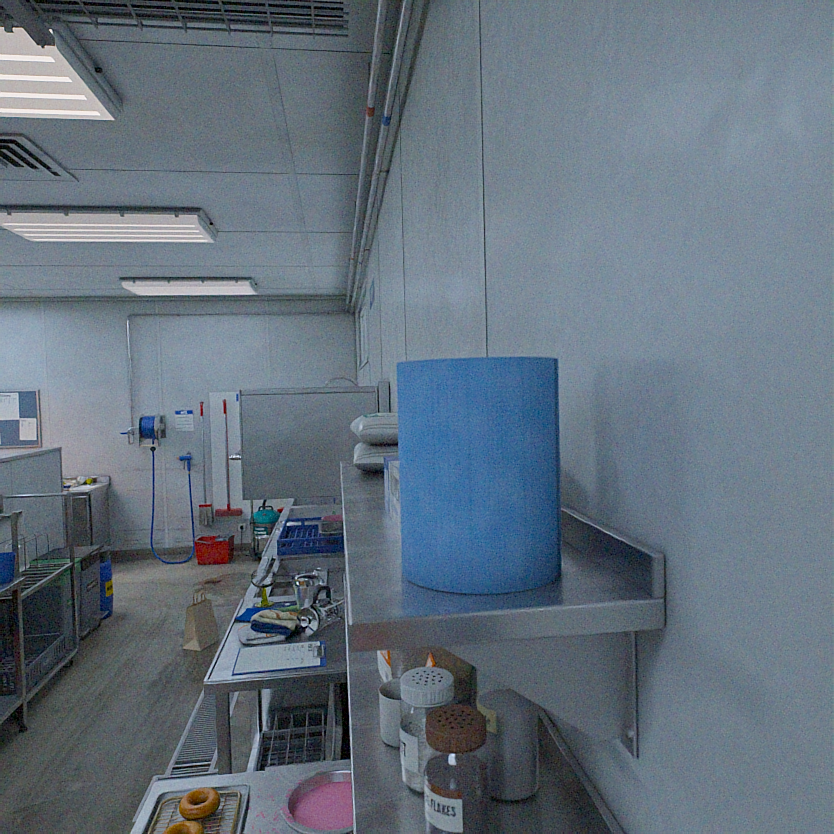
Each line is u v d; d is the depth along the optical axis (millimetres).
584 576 559
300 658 2252
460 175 1230
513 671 552
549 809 670
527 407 520
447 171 1364
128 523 7223
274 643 2405
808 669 348
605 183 584
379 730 835
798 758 358
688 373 457
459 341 1290
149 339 7183
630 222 538
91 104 2276
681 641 478
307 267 5726
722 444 419
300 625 2470
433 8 1476
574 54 648
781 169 357
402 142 2176
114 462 7180
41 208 3720
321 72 2260
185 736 3438
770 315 369
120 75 2247
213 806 1409
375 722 856
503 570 516
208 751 3294
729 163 403
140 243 4683
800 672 354
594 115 604
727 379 411
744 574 400
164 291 6308
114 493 7192
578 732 696
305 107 2532
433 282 1600
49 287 6406
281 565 3673
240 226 4283
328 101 2485
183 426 7261
